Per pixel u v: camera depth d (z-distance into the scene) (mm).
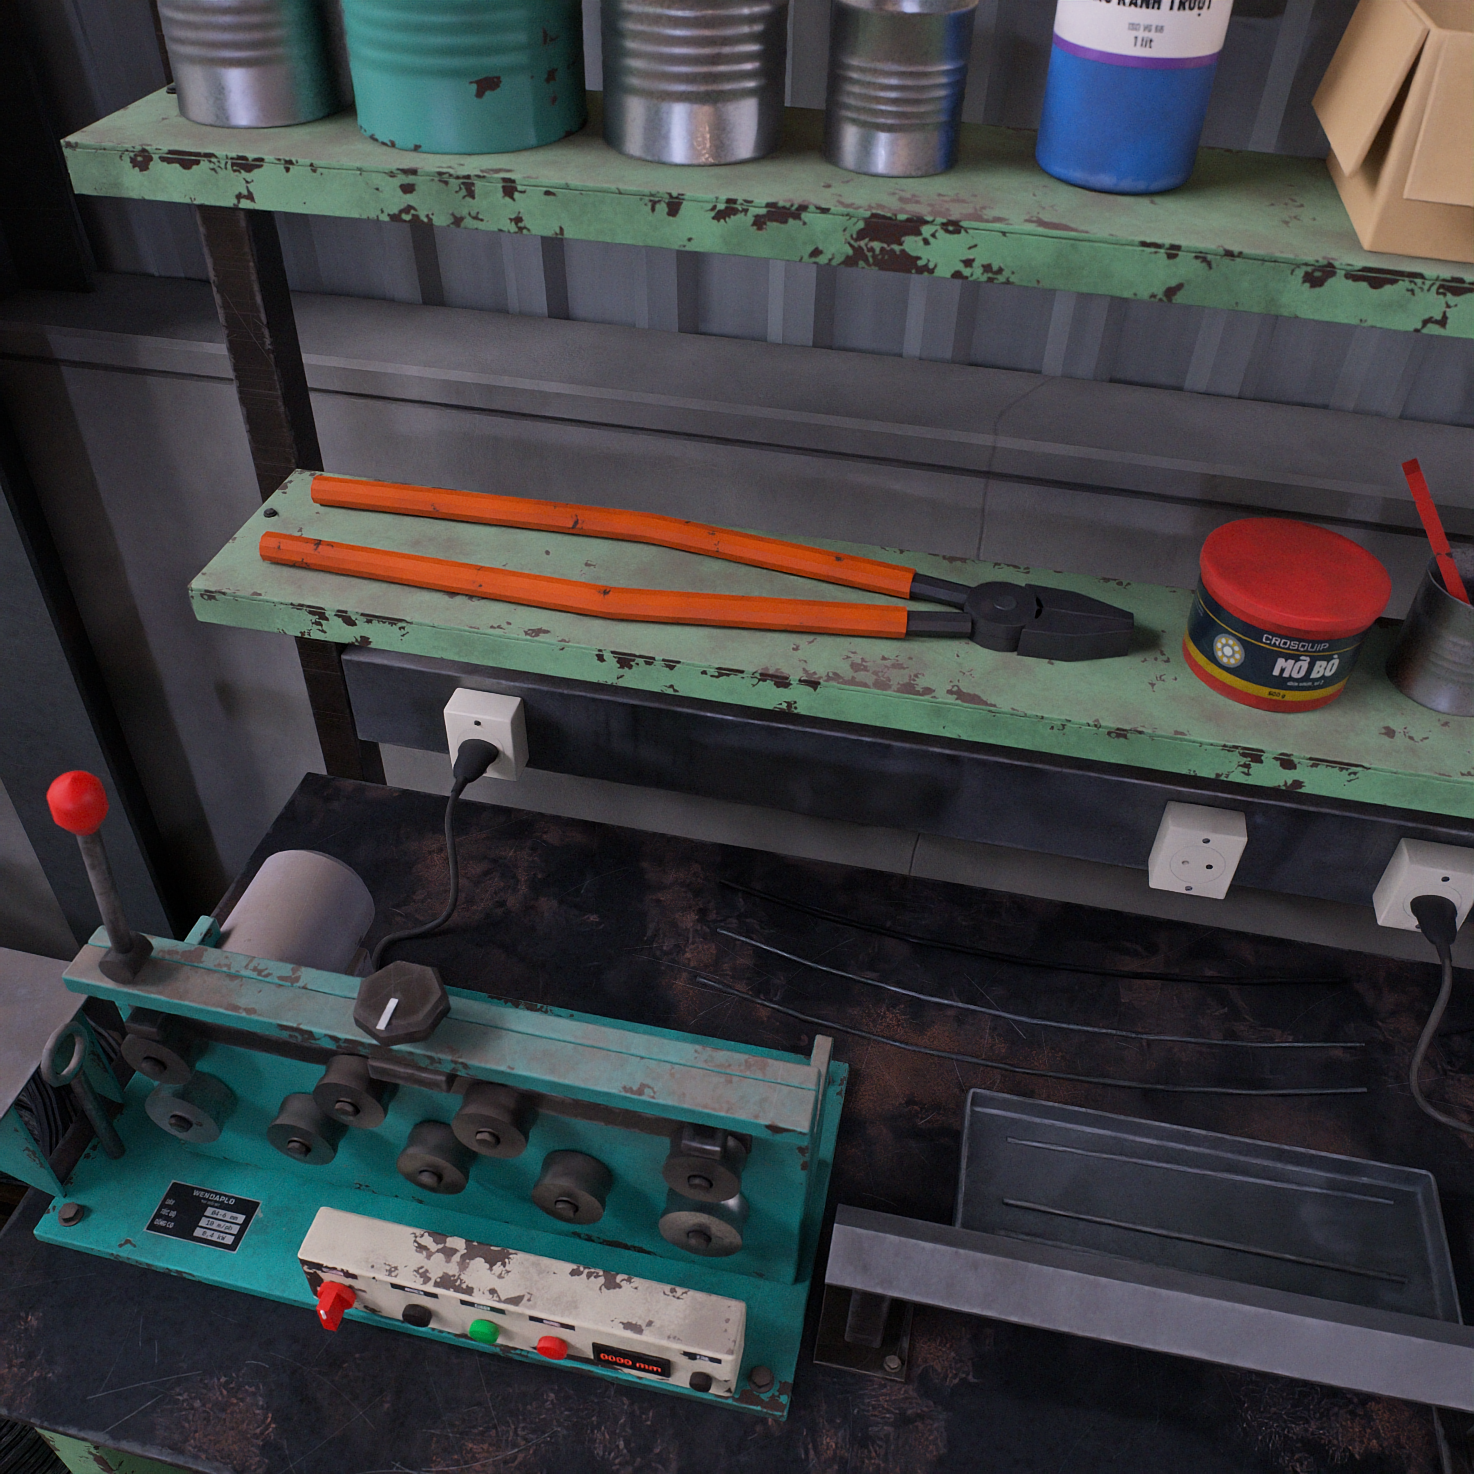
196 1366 834
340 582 914
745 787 1157
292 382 1004
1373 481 1017
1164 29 618
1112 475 1050
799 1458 802
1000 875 1367
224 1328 854
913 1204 935
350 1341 850
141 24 1118
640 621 887
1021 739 838
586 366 1133
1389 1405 831
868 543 1144
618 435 1127
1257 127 988
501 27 663
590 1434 810
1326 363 1107
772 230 662
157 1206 905
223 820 1585
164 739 1512
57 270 1224
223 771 1526
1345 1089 1009
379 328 1184
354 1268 815
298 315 1203
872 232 652
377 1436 806
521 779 1427
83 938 1610
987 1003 1072
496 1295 804
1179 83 636
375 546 949
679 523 941
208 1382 827
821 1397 831
